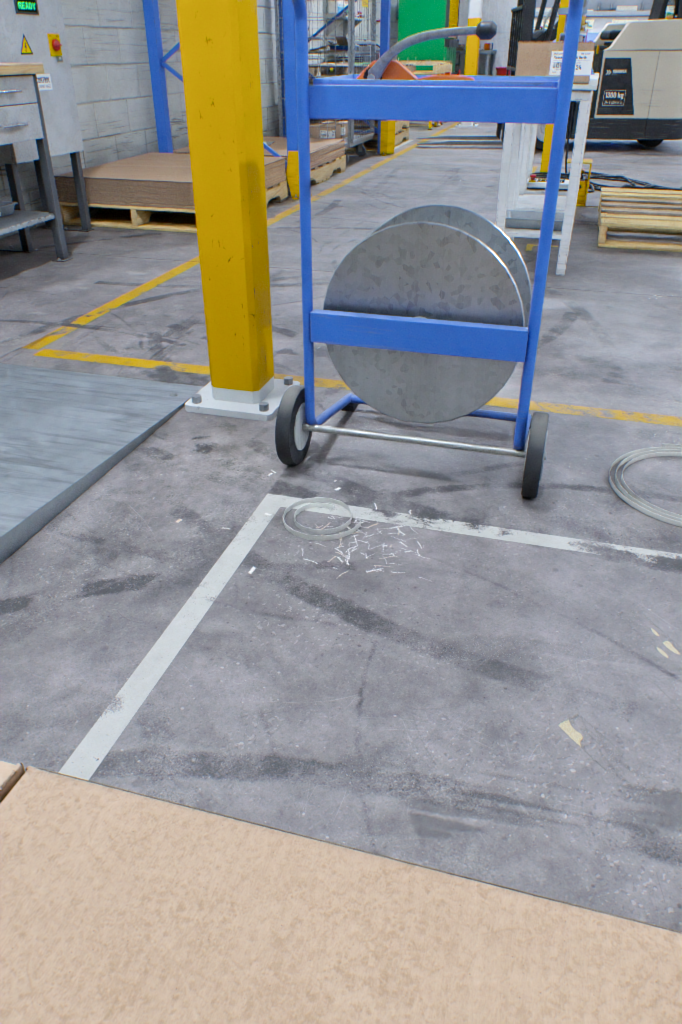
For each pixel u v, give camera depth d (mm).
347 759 1163
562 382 2467
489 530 1712
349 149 7886
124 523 1738
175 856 375
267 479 1914
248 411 2221
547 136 5329
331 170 6270
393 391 1875
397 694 1280
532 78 1704
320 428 1923
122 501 1822
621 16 11425
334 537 1680
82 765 1153
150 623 1437
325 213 4955
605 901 970
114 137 5176
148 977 326
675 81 7511
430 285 1724
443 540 1678
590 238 4314
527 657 1357
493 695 1278
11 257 3921
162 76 5361
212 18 1785
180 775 1138
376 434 1889
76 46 4670
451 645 1384
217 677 1314
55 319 3033
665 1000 318
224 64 1827
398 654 1364
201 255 2082
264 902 354
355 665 1340
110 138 5134
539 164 7009
